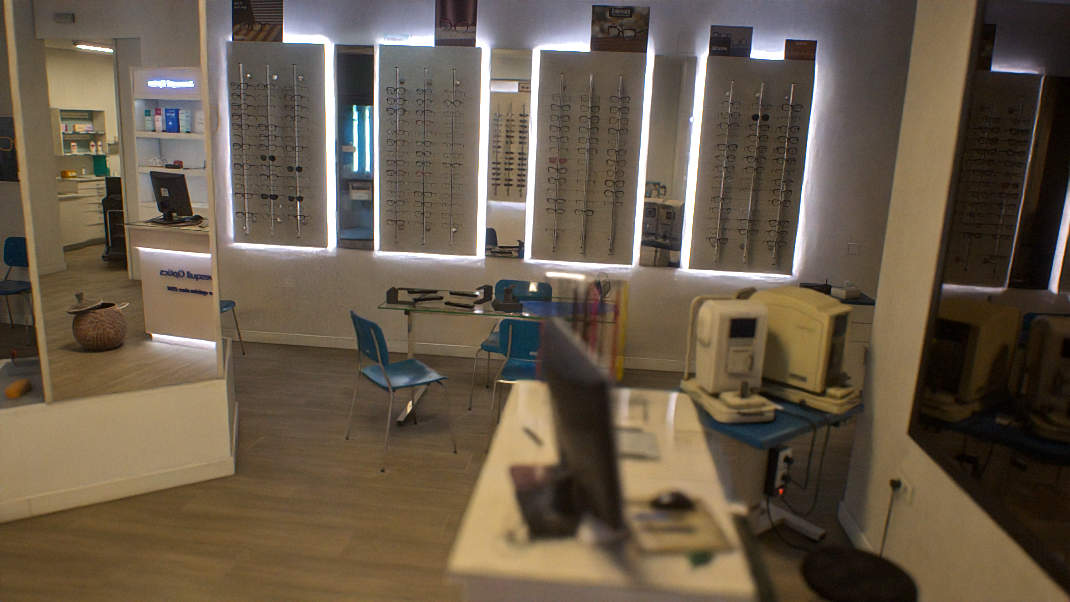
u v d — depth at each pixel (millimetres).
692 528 1564
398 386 3934
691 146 5458
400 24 5445
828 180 5423
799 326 3113
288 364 5597
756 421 2932
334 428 4452
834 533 3477
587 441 1408
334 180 5761
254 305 6063
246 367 5481
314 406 4786
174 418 3577
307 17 5492
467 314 4583
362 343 4052
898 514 2949
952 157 2676
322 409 4742
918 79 3008
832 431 4745
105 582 2839
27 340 5709
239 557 3069
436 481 3841
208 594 2811
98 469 3417
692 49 5294
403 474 3902
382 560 3108
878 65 5208
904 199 3094
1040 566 1962
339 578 2965
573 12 5317
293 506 3512
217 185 5856
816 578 1933
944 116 2756
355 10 5450
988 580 2244
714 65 5228
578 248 5620
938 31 2837
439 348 5985
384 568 3051
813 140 5368
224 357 4053
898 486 2926
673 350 5828
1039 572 1988
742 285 5661
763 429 2880
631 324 5811
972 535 2363
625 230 5556
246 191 5620
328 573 2995
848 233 5498
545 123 5429
